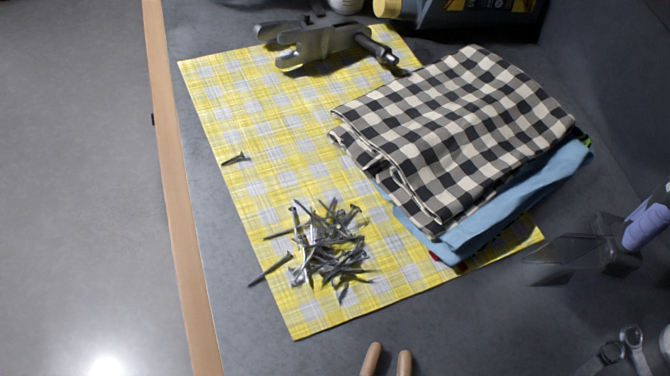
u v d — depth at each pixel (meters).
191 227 0.609
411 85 0.759
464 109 0.725
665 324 0.623
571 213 0.701
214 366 0.525
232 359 0.530
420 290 0.602
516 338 0.587
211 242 0.600
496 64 0.781
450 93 0.757
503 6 0.838
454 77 0.783
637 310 0.629
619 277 0.651
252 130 0.695
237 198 0.635
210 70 0.746
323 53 0.776
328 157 0.688
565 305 0.619
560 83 0.853
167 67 0.744
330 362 0.544
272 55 0.780
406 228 0.643
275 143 0.689
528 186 0.674
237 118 0.703
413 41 0.851
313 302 0.575
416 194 0.644
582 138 0.755
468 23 0.848
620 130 0.752
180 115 0.696
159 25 0.792
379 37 0.839
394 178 0.653
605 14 0.737
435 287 0.609
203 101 0.711
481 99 0.745
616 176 0.754
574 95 0.836
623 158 0.754
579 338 0.597
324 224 0.619
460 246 0.608
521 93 0.750
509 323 0.596
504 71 0.773
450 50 0.853
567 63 0.838
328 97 0.748
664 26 0.639
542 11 0.872
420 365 0.555
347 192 0.662
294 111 0.724
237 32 0.802
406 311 0.588
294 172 0.668
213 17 0.815
